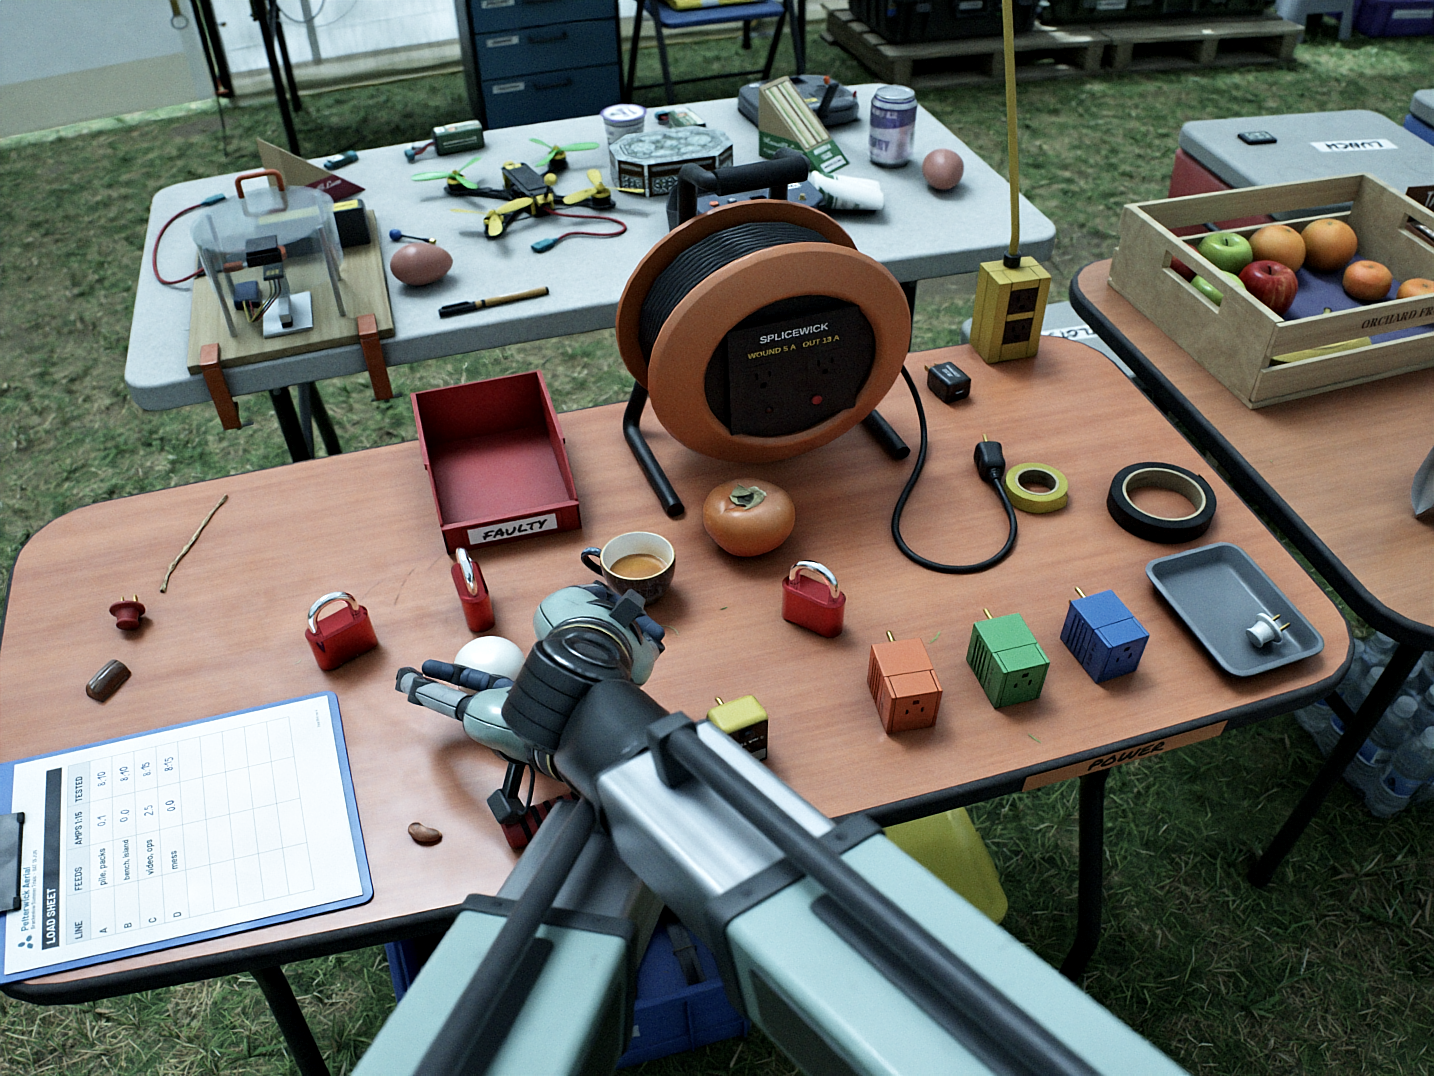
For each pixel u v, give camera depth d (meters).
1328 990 1.521
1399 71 4.059
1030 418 1.313
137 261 3.060
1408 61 4.144
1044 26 3.890
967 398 1.341
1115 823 1.755
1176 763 1.833
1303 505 1.204
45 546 1.180
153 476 2.385
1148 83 3.873
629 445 1.275
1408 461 1.256
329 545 1.176
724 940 0.506
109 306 2.892
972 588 1.123
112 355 2.724
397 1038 0.486
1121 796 1.791
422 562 1.157
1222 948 1.592
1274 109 3.732
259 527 1.197
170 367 1.416
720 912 0.504
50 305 2.909
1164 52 4.106
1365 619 1.116
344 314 1.461
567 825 0.621
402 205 1.709
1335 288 1.506
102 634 1.088
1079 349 1.413
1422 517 1.188
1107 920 1.634
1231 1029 1.501
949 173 1.675
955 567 1.135
